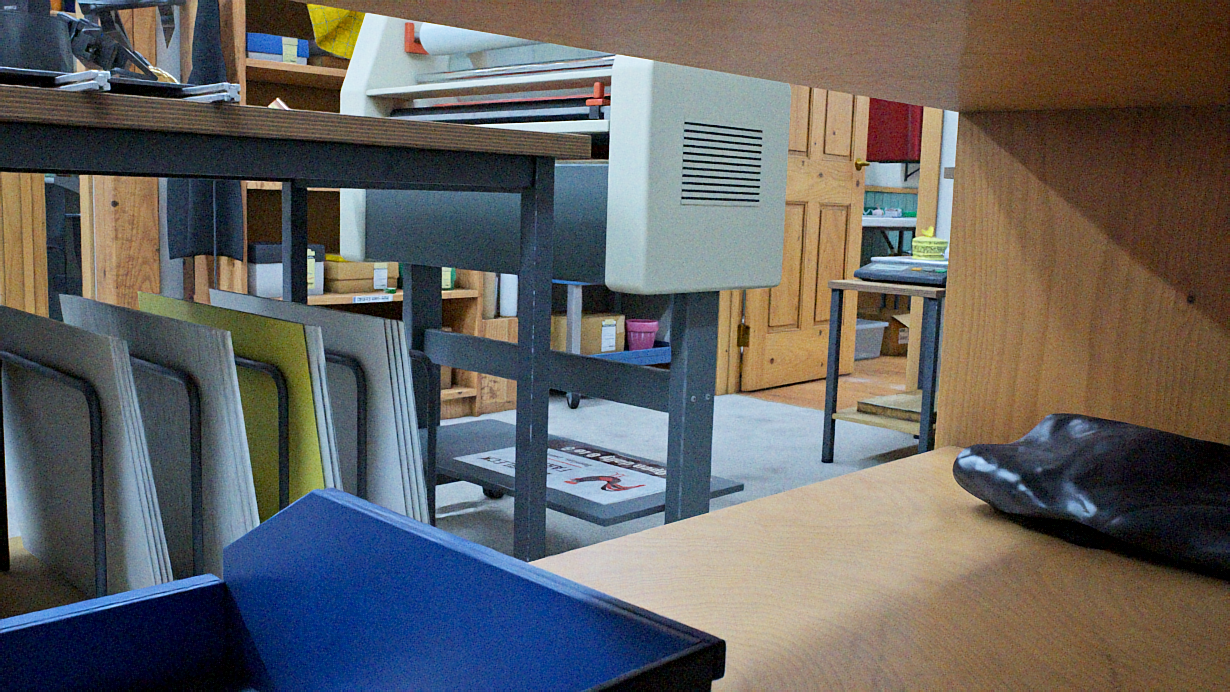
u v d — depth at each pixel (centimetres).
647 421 391.2
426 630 27.1
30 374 169.9
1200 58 44.3
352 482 189.5
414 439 175.2
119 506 153.0
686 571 47.4
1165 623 42.9
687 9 37.5
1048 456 56.1
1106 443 55.4
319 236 379.6
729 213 198.8
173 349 162.8
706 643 20.9
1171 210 63.8
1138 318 65.6
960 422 74.2
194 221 310.2
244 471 156.6
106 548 161.1
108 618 32.3
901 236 622.1
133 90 141.8
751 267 205.2
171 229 320.3
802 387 476.0
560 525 263.2
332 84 360.6
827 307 494.6
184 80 337.4
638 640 21.9
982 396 73.0
